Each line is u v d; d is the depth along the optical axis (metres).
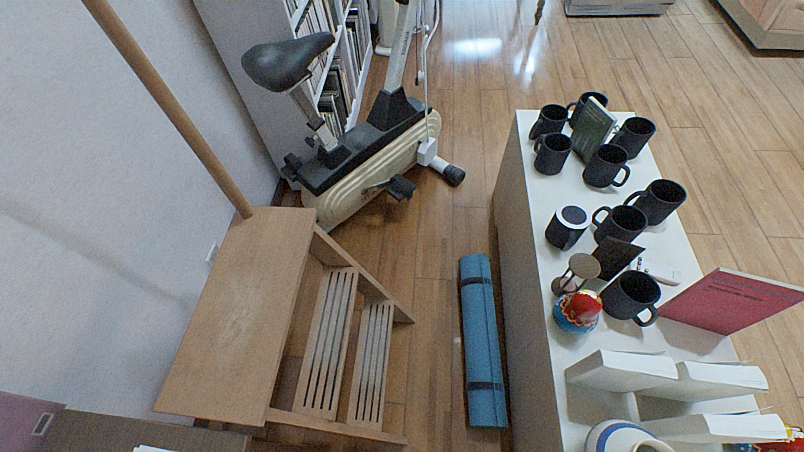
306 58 0.933
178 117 0.564
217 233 1.230
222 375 0.614
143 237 0.911
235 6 1.019
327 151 1.248
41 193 0.668
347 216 1.500
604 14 2.319
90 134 0.758
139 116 0.881
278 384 1.253
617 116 1.155
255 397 0.588
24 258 0.645
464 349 1.256
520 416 0.989
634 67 2.020
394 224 1.582
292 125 1.390
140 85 0.879
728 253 1.355
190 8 1.042
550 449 0.749
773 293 0.618
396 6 2.090
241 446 0.559
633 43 2.146
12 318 0.631
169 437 0.577
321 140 1.200
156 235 0.954
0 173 0.603
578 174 1.039
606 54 2.112
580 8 2.314
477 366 1.120
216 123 1.194
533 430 0.868
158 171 0.950
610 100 1.888
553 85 2.003
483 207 1.585
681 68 1.975
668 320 0.789
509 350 1.157
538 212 0.980
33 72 0.645
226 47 1.134
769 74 1.879
